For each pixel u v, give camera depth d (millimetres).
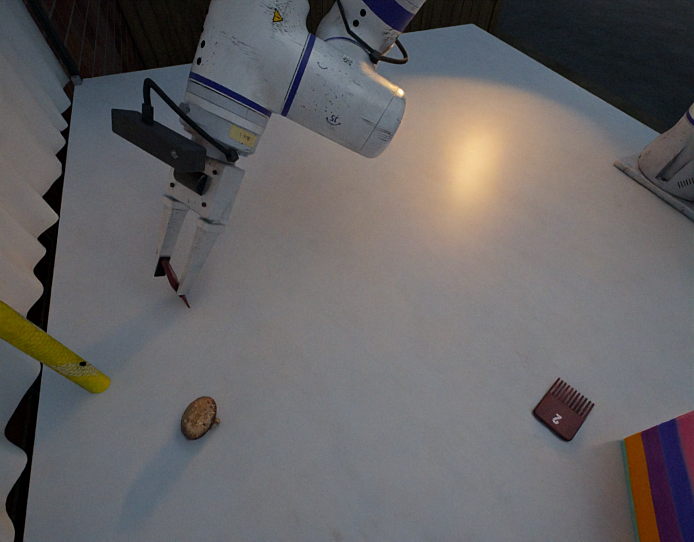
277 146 803
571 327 529
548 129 866
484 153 799
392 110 447
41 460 410
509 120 888
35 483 396
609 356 501
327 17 513
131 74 1009
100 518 377
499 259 608
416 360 493
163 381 469
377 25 483
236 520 378
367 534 373
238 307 541
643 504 373
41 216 619
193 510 383
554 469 413
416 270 590
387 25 485
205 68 393
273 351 497
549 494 397
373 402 456
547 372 485
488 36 1228
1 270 487
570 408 448
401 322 529
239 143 431
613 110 928
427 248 621
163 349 496
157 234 631
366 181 731
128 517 378
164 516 379
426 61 1094
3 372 426
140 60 2645
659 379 482
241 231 638
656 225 666
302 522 378
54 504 384
